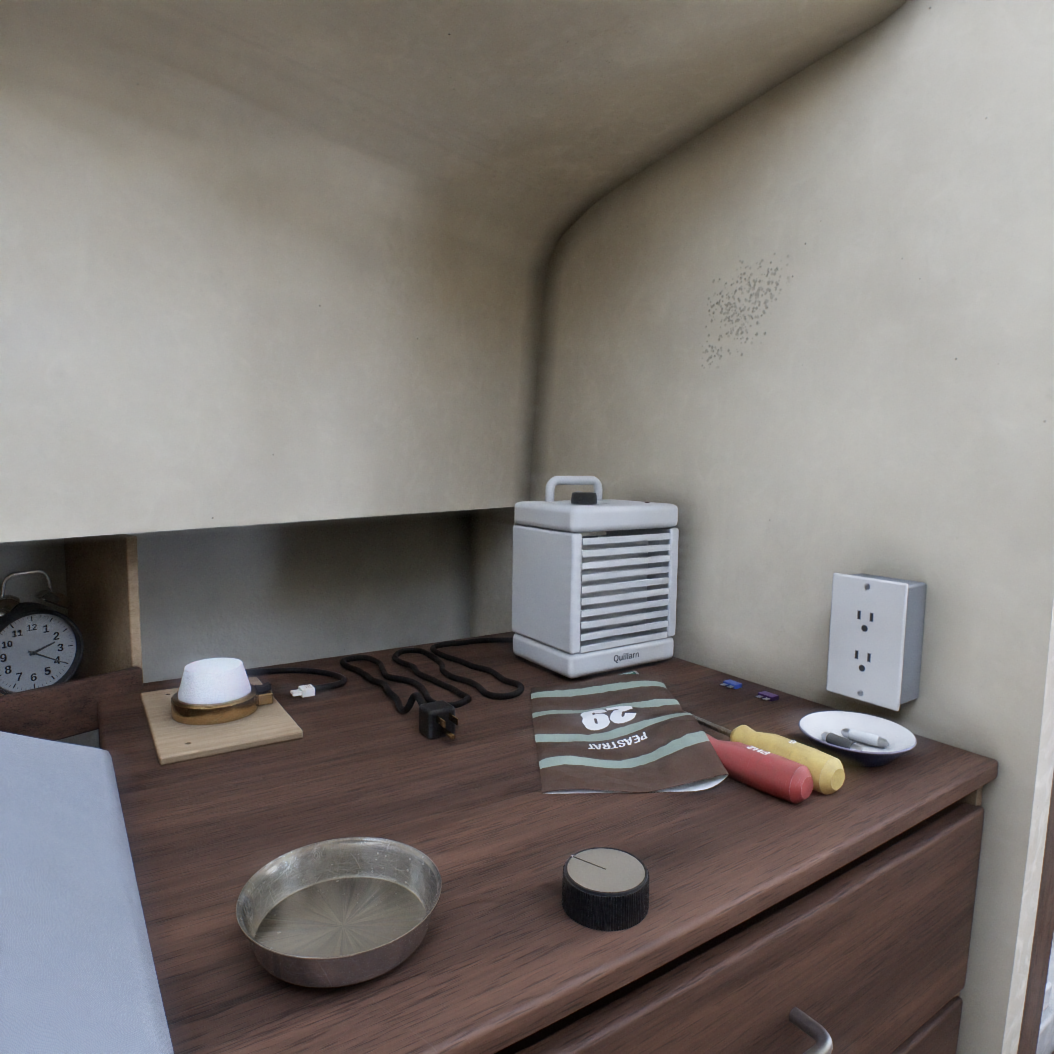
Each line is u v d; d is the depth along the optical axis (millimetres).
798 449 760
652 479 953
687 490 900
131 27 574
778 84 756
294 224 778
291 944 346
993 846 603
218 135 689
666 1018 383
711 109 801
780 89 756
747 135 796
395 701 719
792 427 765
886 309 670
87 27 562
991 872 605
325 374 837
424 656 910
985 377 598
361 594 1216
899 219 654
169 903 388
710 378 860
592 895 373
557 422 1132
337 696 748
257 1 580
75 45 569
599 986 343
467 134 818
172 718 651
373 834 470
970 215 600
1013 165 569
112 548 765
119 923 300
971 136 595
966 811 594
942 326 626
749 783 543
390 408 928
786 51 698
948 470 628
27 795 365
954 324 617
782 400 775
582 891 377
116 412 654
